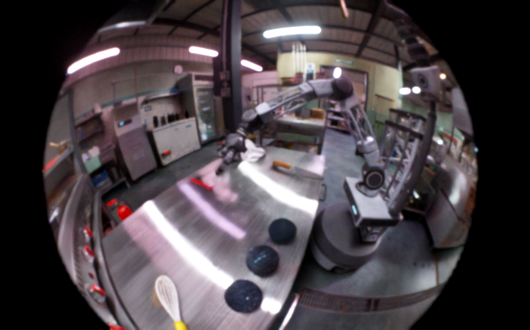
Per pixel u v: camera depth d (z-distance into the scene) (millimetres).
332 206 964
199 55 2645
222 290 215
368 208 485
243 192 547
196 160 2557
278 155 890
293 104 2950
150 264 229
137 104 1511
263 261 255
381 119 2011
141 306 101
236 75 935
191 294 190
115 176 1422
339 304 504
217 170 538
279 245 332
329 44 2569
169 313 113
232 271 263
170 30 1321
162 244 301
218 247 323
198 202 488
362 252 564
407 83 2369
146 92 1868
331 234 736
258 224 401
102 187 1229
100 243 196
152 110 2194
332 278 669
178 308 146
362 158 2578
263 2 1005
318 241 771
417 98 2337
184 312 142
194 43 2274
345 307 428
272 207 468
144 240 295
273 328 396
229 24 614
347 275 655
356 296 472
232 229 383
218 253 306
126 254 222
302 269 783
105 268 127
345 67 1877
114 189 1559
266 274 240
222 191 554
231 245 332
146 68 1559
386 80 1484
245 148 600
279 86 1390
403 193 355
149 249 272
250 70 4999
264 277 250
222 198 513
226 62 844
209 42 2649
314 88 462
